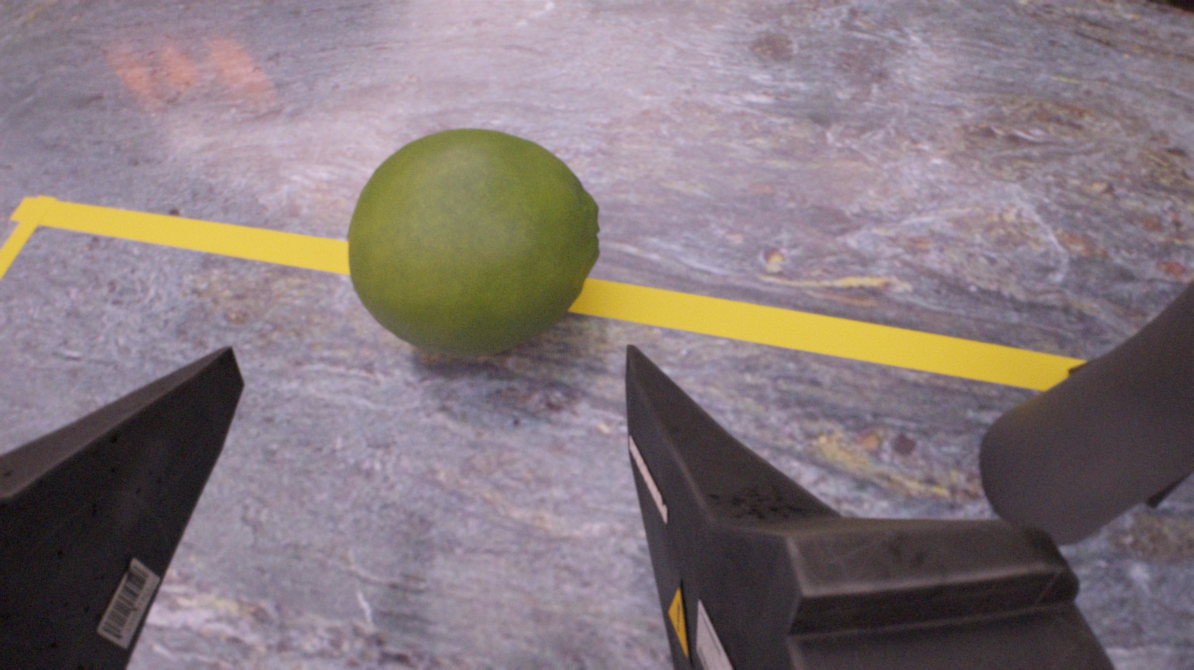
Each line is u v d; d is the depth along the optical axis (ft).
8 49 1.074
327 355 0.652
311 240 0.732
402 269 0.497
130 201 0.795
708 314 0.649
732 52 0.862
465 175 0.495
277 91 0.886
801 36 0.875
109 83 0.952
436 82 0.865
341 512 0.566
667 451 0.295
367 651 0.502
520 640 0.503
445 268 0.491
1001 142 0.754
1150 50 0.854
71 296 0.718
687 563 0.273
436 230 0.485
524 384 0.622
